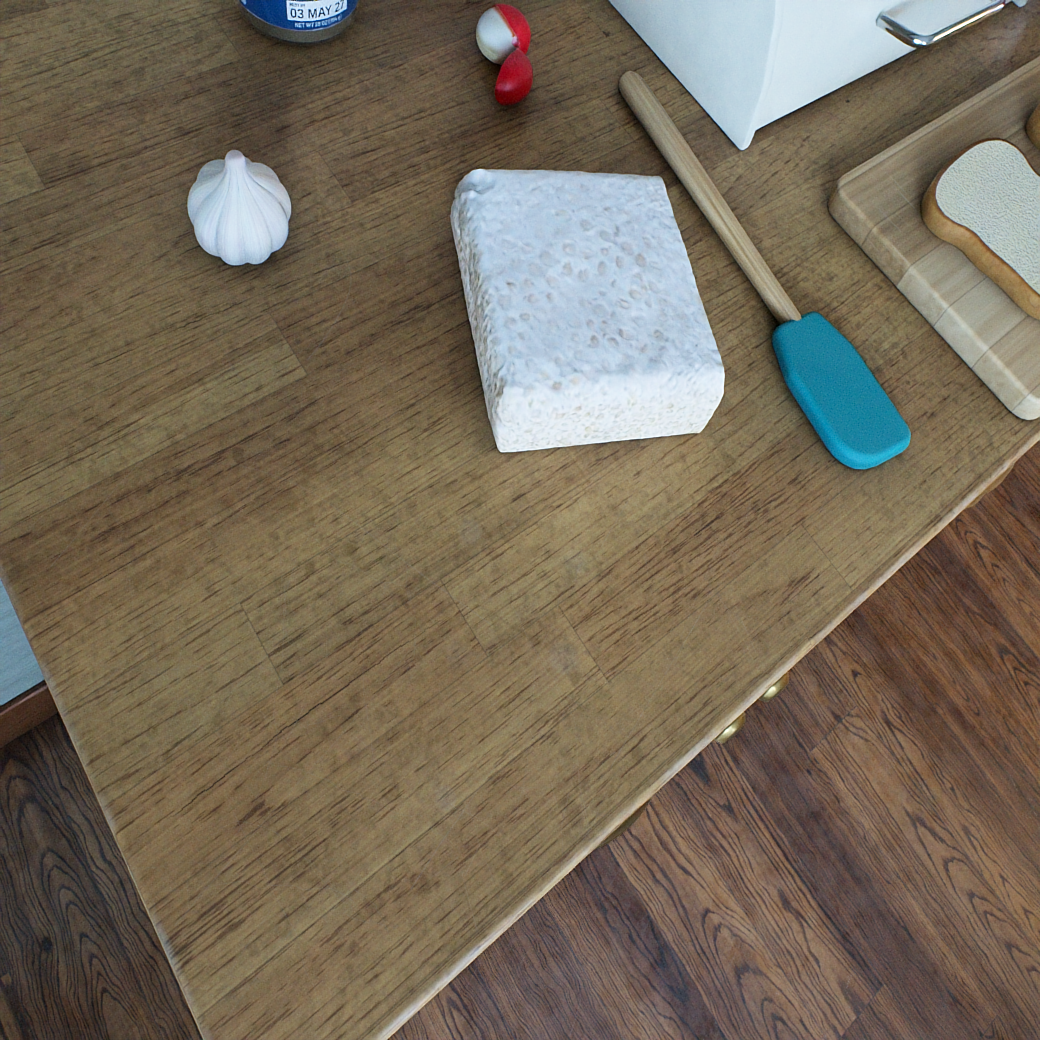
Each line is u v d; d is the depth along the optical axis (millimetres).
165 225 486
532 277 459
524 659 415
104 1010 1102
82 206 481
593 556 446
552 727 403
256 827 361
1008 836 1432
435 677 403
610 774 399
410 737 389
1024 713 1538
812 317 529
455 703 400
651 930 1265
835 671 1504
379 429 455
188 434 433
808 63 592
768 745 1422
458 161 550
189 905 345
